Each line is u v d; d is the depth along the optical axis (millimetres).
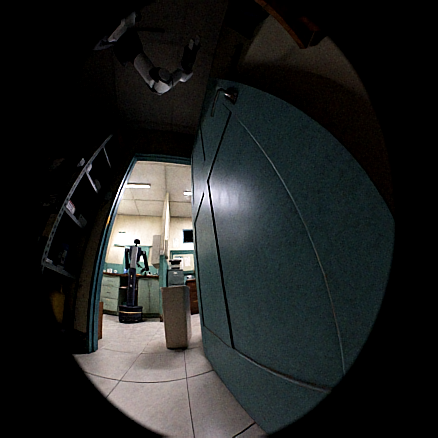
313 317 102
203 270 669
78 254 516
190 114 1786
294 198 154
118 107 1226
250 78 388
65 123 638
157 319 1831
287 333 135
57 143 497
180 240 3719
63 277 358
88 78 602
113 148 1039
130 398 147
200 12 589
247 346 225
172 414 142
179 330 763
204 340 580
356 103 69
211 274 527
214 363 402
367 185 52
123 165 1153
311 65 129
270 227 211
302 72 159
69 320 263
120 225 3092
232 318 314
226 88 431
